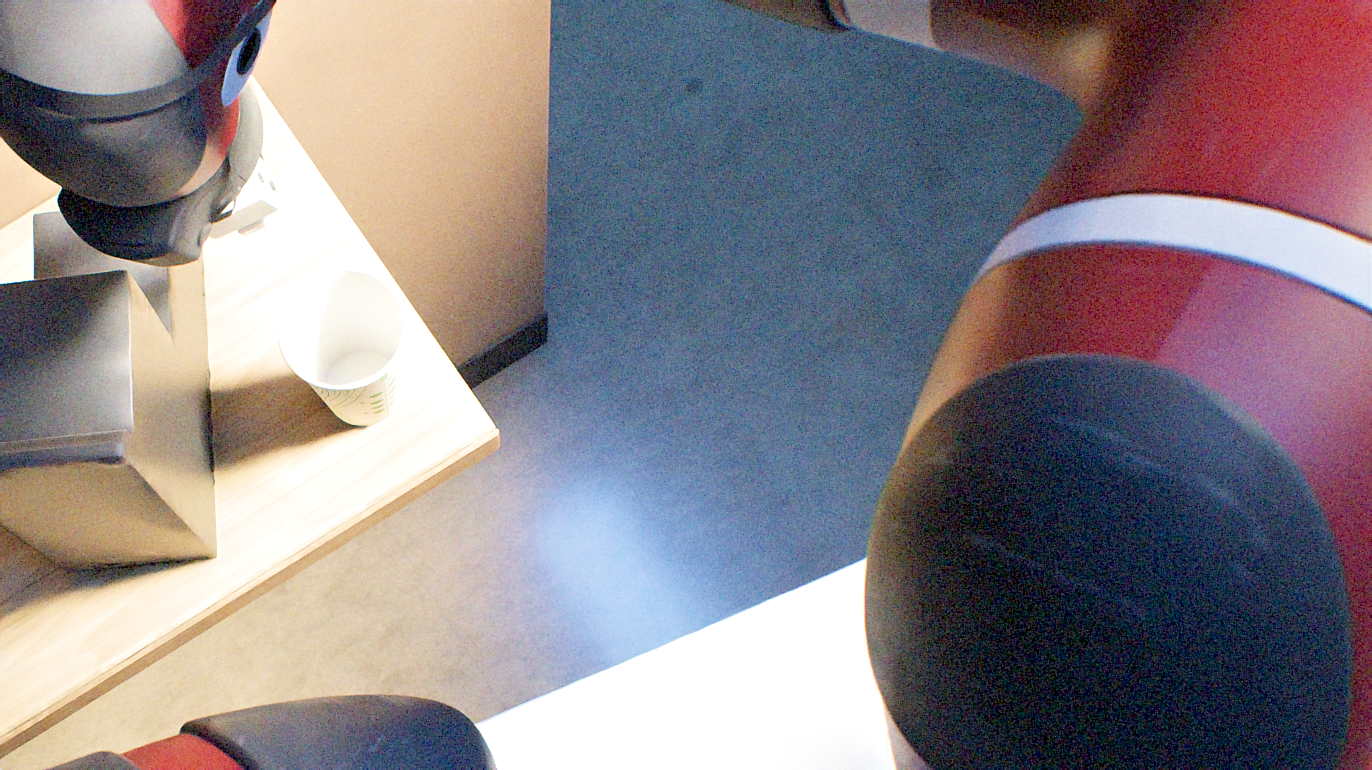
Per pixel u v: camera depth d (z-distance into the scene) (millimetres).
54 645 893
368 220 1279
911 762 346
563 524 1773
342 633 1783
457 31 1085
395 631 1772
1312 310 227
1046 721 268
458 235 1413
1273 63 251
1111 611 240
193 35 496
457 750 437
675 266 1839
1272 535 224
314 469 895
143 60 481
